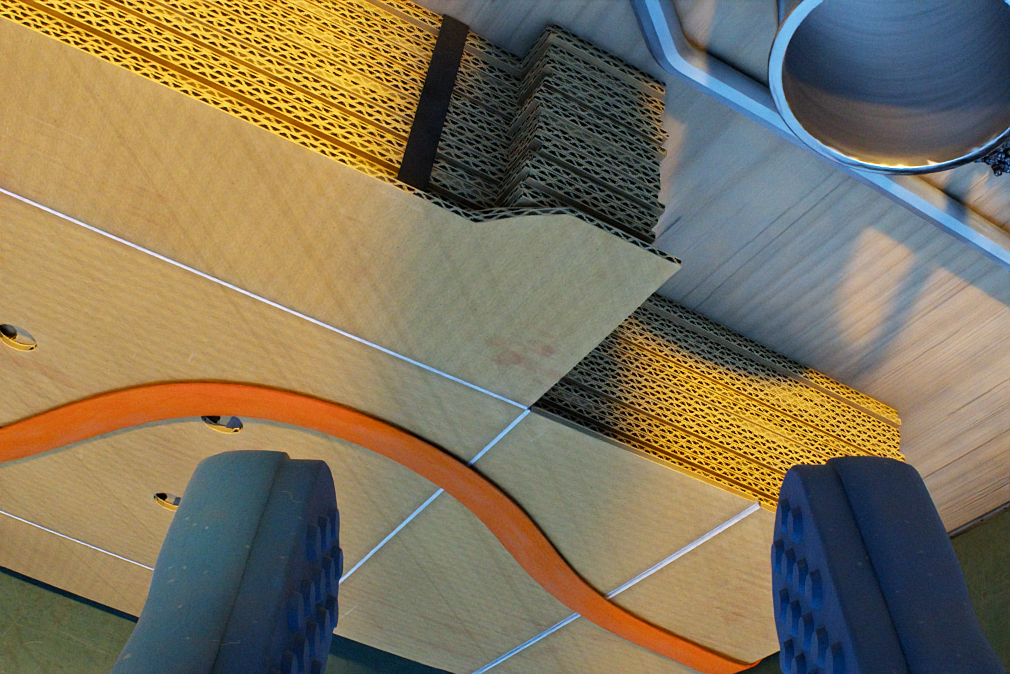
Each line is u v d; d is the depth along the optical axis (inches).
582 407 22.73
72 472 26.41
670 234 23.70
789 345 25.95
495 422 22.02
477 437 22.53
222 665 3.05
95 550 29.85
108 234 19.26
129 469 25.78
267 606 3.27
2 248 19.97
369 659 38.61
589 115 19.13
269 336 20.87
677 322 25.10
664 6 18.68
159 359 22.02
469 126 19.18
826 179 21.84
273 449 24.06
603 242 17.68
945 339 24.97
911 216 22.23
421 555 26.95
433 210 17.66
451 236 18.07
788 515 3.87
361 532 26.47
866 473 3.79
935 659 3.01
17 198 18.81
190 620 3.18
